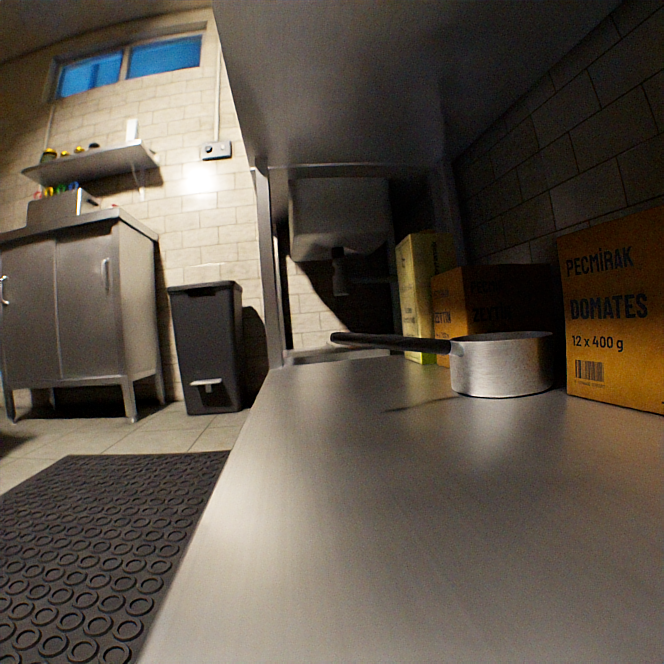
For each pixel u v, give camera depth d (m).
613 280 0.279
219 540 0.163
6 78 1.423
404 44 0.504
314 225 1.134
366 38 0.488
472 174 0.945
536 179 0.673
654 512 0.117
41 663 0.177
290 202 1.154
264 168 0.936
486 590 0.108
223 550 0.154
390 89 0.650
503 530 0.146
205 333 1.315
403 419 0.369
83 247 1.207
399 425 0.350
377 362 0.894
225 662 0.083
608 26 0.352
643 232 0.235
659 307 0.228
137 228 1.361
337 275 1.360
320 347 1.566
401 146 0.931
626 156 0.420
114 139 1.571
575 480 0.174
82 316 1.211
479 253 0.981
